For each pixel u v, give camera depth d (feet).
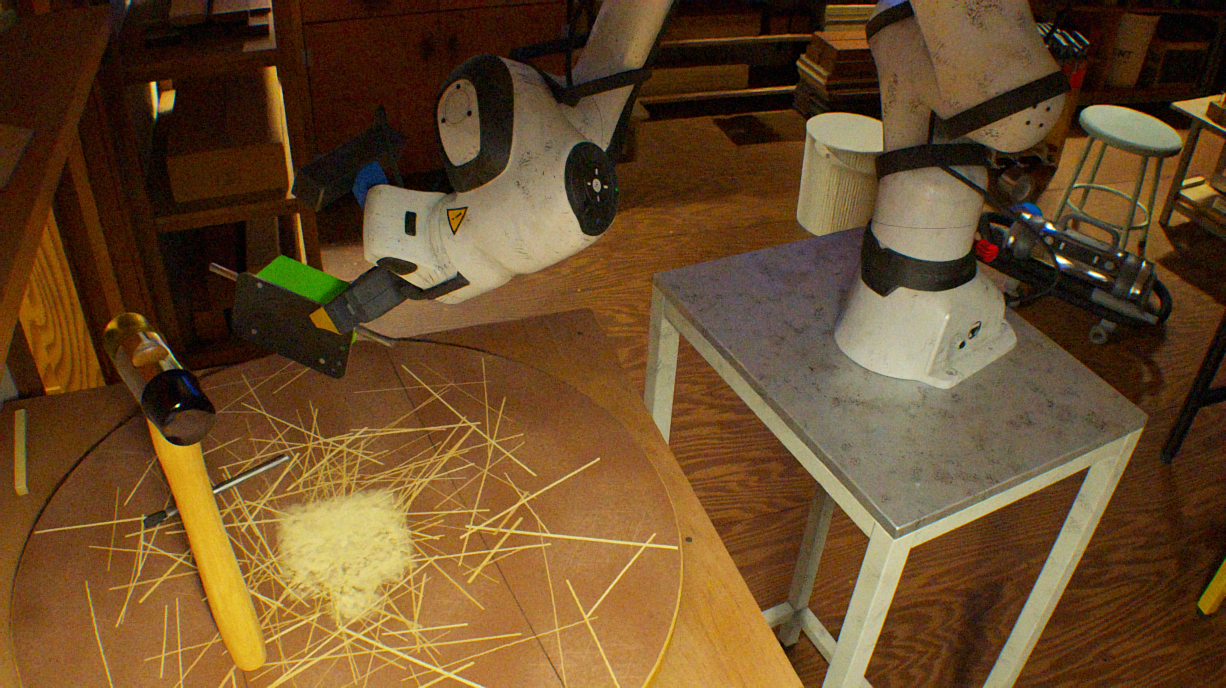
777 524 7.050
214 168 7.021
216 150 6.958
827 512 5.374
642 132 12.492
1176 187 10.972
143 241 6.816
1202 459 7.773
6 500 2.888
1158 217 11.467
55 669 2.316
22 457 2.997
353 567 2.697
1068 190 10.359
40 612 2.457
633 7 2.600
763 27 12.773
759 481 7.408
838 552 6.847
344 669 2.419
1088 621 6.358
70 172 6.020
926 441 3.152
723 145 12.289
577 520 2.884
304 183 2.547
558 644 2.519
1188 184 11.171
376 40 9.747
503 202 2.421
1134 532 7.061
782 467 7.544
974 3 2.594
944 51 2.689
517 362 3.475
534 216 2.386
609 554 2.779
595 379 3.551
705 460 7.574
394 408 3.257
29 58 2.209
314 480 2.969
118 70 6.050
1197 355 9.044
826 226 10.400
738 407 8.111
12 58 2.213
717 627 2.677
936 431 3.195
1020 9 2.621
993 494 3.012
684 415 7.999
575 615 2.599
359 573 2.681
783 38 12.639
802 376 3.407
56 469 3.020
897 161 3.093
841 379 3.403
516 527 2.855
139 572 2.615
